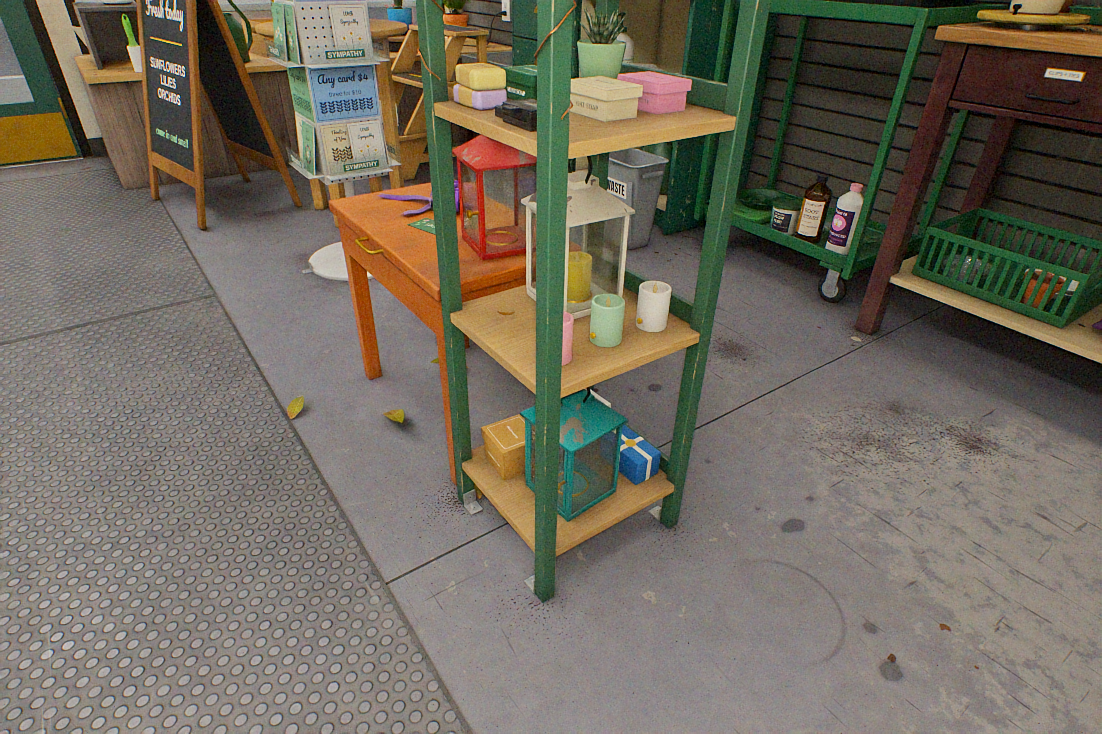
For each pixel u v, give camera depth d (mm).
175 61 2480
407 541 1258
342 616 1108
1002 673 1046
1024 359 1878
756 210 2424
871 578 1202
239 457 1449
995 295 1719
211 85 2802
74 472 1399
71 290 2135
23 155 3327
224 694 989
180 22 2384
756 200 2498
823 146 2477
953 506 1365
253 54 3435
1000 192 2036
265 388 1679
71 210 2778
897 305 2159
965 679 1036
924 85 2122
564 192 748
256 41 3373
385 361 1809
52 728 942
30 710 964
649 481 1240
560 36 653
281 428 1540
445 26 3283
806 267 2413
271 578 1172
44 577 1166
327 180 2092
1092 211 1860
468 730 949
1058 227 1939
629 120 832
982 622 1126
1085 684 1033
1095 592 1184
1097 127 1393
